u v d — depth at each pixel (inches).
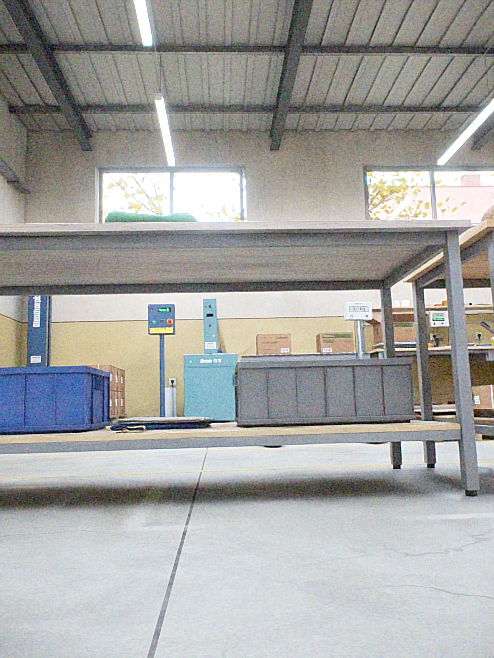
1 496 74.30
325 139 291.49
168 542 46.75
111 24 207.59
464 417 65.41
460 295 67.48
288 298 278.55
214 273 87.72
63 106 241.67
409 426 65.25
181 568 39.19
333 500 64.36
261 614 30.24
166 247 67.16
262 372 71.95
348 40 218.84
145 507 63.25
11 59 226.65
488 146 295.71
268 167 287.70
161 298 275.24
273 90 254.45
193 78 243.36
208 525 52.90
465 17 209.17
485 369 278.65
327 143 291.24
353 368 72.52
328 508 59.64
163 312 210.07
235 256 77.96
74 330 270.84
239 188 289.59
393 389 72.52
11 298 257.23
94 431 72.43
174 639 27.32
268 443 64.14
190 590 34.48
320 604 31.49
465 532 47.34
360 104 268.58
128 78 242.02
